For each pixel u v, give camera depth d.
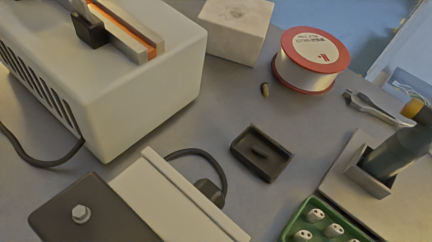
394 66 1.637
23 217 0.290
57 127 0.357
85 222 0.137
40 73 0.264
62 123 0.345
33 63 0.259
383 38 2.223
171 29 0.309
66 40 0.274
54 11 0.297
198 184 0.207
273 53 0.514
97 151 0.303
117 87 0.255
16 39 0.265
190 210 0.159
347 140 0.418
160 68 0.289
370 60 2.018
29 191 0.306
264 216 0.329
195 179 0.344
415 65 1.561
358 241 0.300
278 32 0.557
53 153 0.336
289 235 0.317
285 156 0.374
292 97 0.454
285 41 0.453
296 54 0.437
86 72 0.254
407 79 1.531
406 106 0.282
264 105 0.434
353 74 0.514
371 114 0.459
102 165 0.336
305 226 0.326
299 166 0.378
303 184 0.362
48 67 0.251
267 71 0.482
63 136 0.351
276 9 2.236
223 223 0.156
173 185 0.167
